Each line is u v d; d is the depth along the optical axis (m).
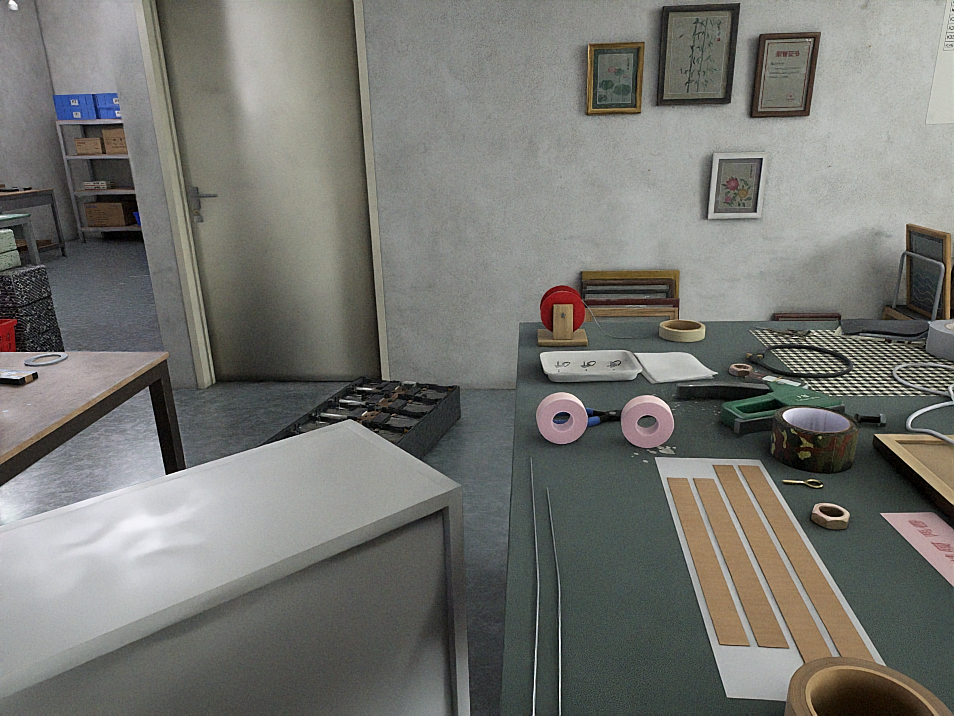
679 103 3.033
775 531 0.740
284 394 3.549
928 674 0.547
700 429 0.993
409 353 3.521
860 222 3.163
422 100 3.122
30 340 3.983
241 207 3.435
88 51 8.581
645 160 3.140
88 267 7.185
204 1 3.141
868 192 3.119
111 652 0.786
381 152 3.208
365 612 1.014
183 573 0.859
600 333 1.463
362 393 3.154
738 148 3.096
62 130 8.917
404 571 1.044
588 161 3.158
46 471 2.793
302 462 1.140
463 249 3.329
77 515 0.998
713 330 1.463
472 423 3.140
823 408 0.924
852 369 1.212
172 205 3.351
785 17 2.916
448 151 3.186
